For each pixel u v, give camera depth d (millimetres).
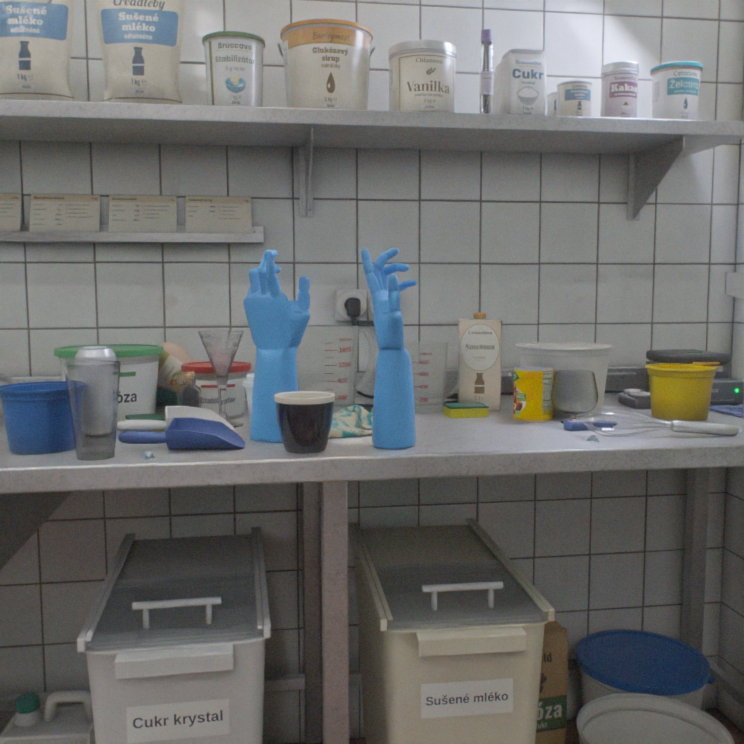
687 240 2000
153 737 1275
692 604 2031
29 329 1796
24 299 1787
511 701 1358
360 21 1832
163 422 1391
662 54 1942
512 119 1643
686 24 1943
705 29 1952
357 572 1772
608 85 1732
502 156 1911
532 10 1888
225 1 1785
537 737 1868
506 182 1918
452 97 1694
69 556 1858
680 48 1947
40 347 1802
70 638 1877
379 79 1851
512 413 1635
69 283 1797
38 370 1807
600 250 1969
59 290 1796
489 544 1690
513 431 1427
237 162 1824
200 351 1854
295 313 1306
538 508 2014
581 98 1692
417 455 1232
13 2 1538
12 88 1541
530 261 1947
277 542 1926
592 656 1872
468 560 1637
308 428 1215
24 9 1538
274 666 1956
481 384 1669
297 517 1928
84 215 1773
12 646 1861
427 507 1972
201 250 1832
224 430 1308
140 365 1485
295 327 1306
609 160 1950
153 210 1796
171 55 1595
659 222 1984
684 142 1733
